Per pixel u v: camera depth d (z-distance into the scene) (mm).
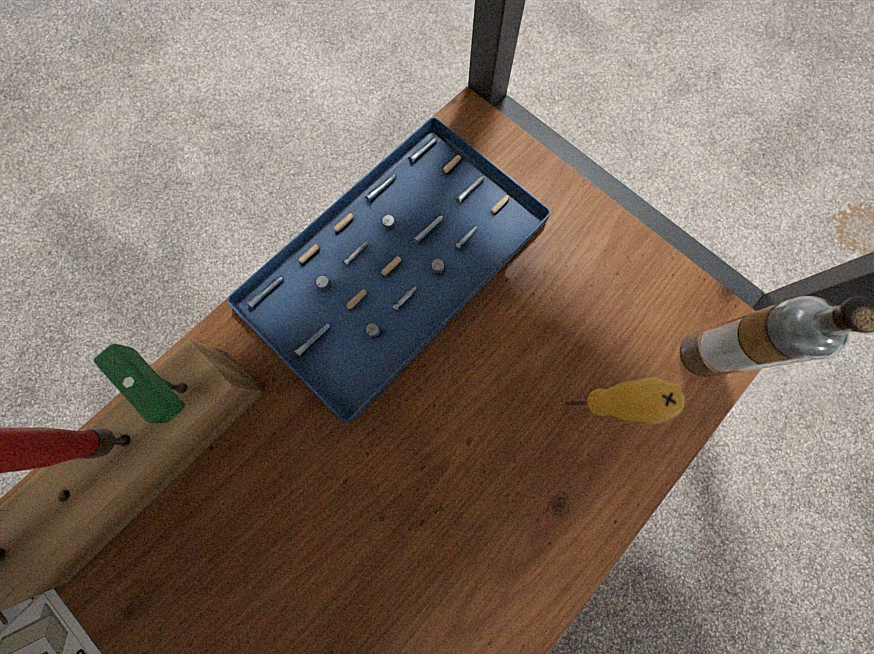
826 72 826
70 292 698
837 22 858
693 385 429
